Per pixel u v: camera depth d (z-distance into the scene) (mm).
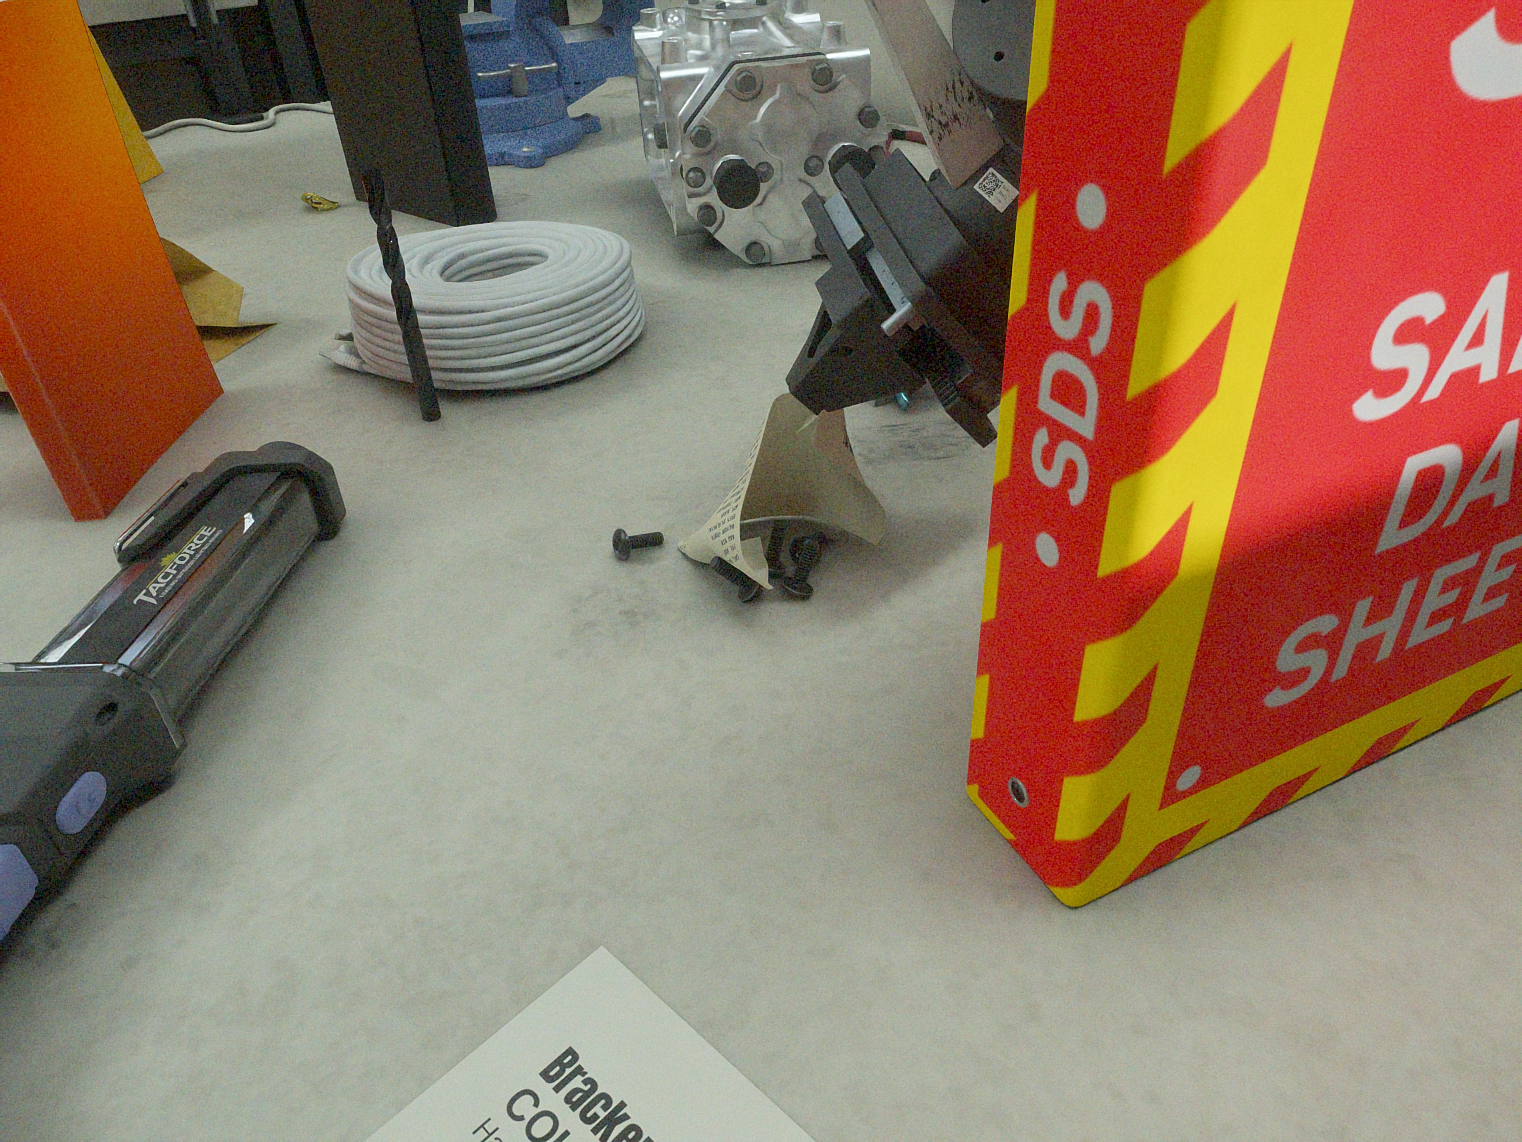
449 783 347
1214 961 282
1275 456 230
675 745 358
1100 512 232
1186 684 261
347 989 286
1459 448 262
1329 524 253
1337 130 189
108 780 327
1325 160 191
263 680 395
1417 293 223
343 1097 261
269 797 346
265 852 326
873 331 367
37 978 293
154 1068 269
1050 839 292
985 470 502
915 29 328
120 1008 284
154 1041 275
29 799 297
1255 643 266
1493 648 332
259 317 713
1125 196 199
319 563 460
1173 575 235
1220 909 295
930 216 359
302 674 397
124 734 327
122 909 311
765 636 405
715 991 280
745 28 770
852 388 398
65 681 327
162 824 338
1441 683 328
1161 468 215
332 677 395
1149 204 194
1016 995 276
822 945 291
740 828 326
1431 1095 250
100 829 337
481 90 1032
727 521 401
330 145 1137
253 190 993
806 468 456
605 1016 275
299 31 1344
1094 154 203
